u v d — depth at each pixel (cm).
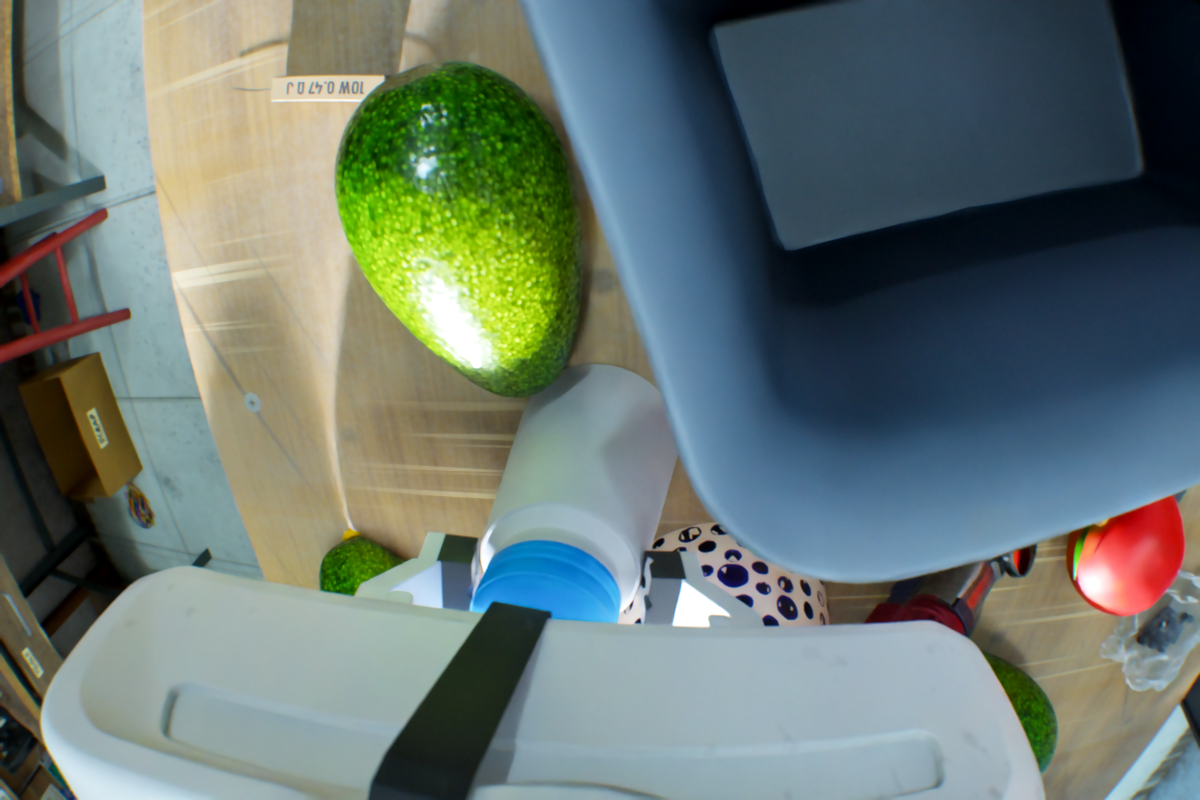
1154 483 8.2
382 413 27.0
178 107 22.1
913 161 18.7
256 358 26.9
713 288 9.3
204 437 140.4
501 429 26.3
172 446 144.3
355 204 15.4
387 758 7.6
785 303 16.1
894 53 17.3
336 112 21.6
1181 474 8.0
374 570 27.3
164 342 130.5
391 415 26.9
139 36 98.0
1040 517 9.0
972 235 16.8
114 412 141.1
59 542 160.4
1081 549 20.2
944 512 9.7
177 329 128.2
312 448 28.5
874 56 17.5
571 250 18.3
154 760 6.8
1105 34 14.5
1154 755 146.1
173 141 22.8
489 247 16.0
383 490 28.8
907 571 9.8
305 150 22.4
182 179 23.6
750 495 10.0
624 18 7.8
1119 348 10.0
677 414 9.2
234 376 27.6
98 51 100.0
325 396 27.1
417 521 29.2
